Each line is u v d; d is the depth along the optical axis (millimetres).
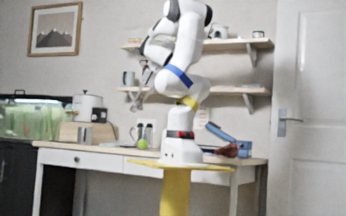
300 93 2233
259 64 2500
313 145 2175
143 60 2707
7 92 3457
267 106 2455
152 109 2810
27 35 3409
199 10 1820
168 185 1733
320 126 2171
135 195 2811
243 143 2221
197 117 2651
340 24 2168
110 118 2960
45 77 3278
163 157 1761
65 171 2937
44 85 3275
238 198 2486
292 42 2272
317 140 2168
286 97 2261
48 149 2533
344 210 2085
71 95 3142
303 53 2243
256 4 2542
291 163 2222
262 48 2489
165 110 2764
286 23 2296
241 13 2581
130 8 2965
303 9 2261
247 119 2503
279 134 2254
